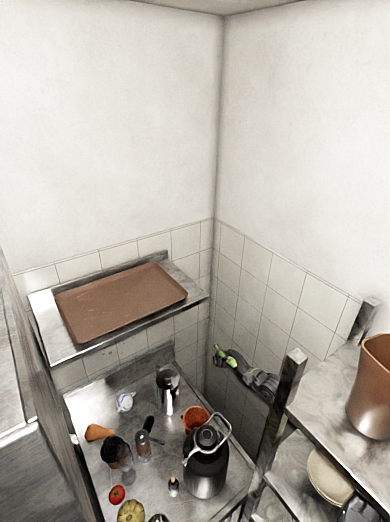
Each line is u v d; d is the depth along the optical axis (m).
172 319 1.464
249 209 1.114
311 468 0.836
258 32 0.859
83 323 0.908
